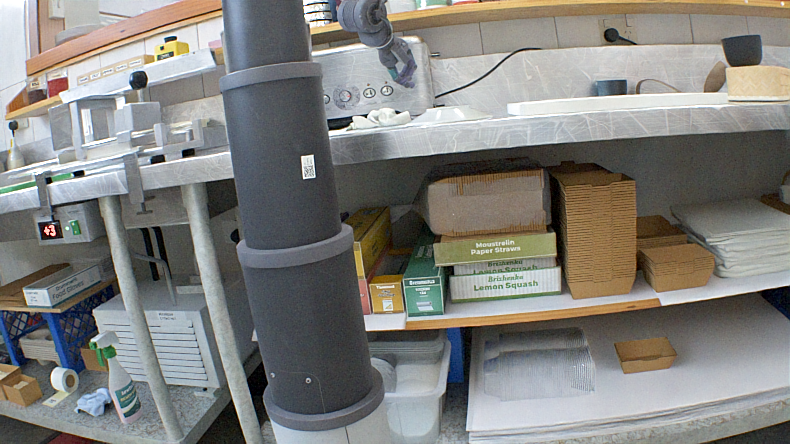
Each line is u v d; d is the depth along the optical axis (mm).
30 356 1358
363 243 944
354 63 1170
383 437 592
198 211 849
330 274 528
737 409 796
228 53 504
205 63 1274
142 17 1458
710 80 960
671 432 803
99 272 1421
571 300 891
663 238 938
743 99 728
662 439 803
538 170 890
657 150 1337
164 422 976
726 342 988
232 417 1586
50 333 1399
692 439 793
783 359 844
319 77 528
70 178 940
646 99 670
